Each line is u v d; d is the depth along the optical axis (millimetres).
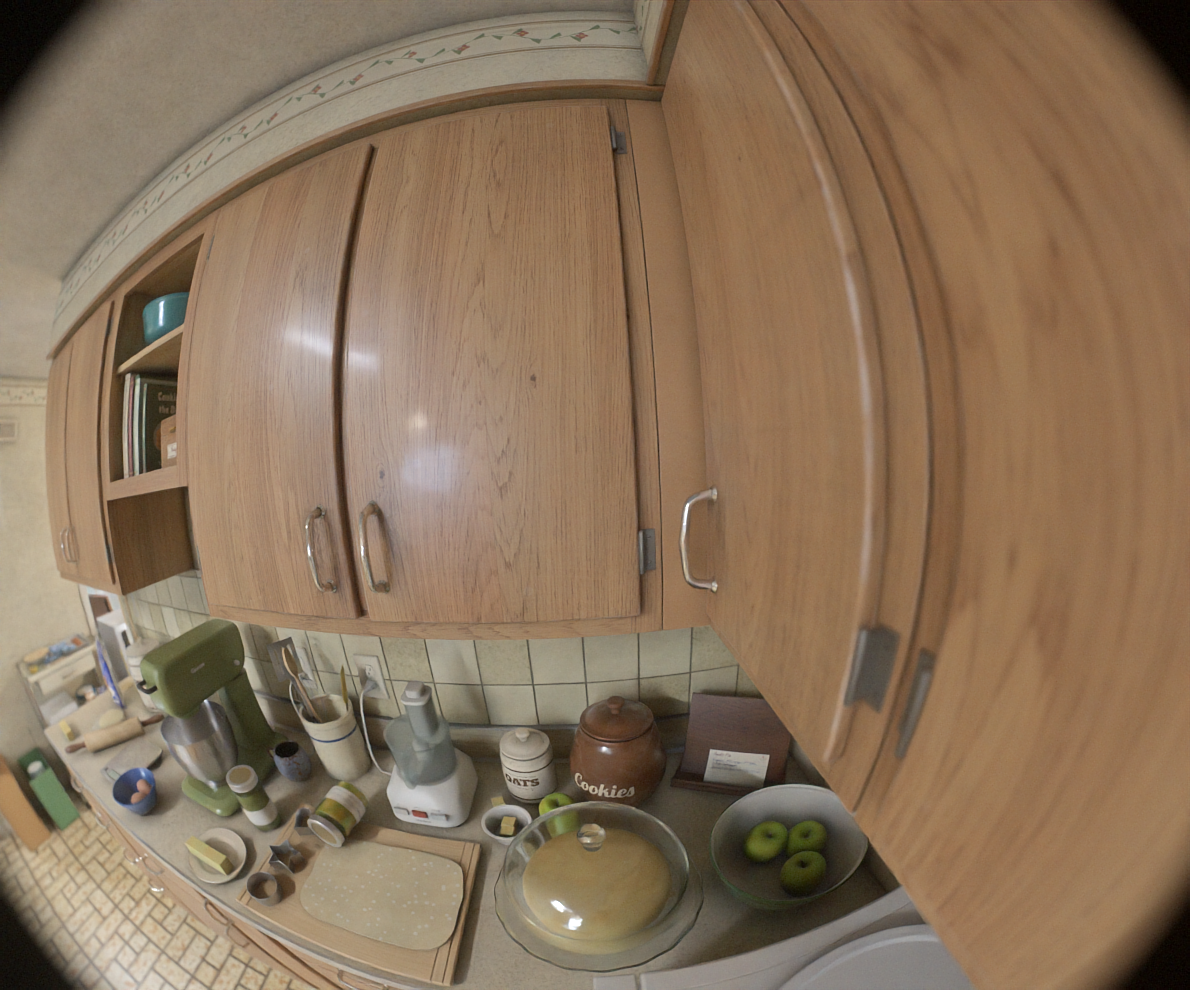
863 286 159
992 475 92
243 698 636
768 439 283
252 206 371
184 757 379
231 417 417
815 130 146
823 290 183
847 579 190
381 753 789
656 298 451
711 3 152
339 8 187
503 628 487
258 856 346
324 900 308
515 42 354
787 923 321
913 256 122
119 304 360
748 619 333
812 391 215
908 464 156
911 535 155
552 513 458
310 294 407
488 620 468
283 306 405
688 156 341
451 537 455
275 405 422
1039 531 70
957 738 93
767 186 209
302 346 415
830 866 392
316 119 348
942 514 133
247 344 406
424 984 220
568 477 454
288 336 412
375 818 569
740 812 529
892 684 160
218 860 259
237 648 654
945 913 52
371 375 428
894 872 108
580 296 432
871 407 166
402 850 482
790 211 192
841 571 196
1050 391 61
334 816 465
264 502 435
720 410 381
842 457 192
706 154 293
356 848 455
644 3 275
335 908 301
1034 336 62
